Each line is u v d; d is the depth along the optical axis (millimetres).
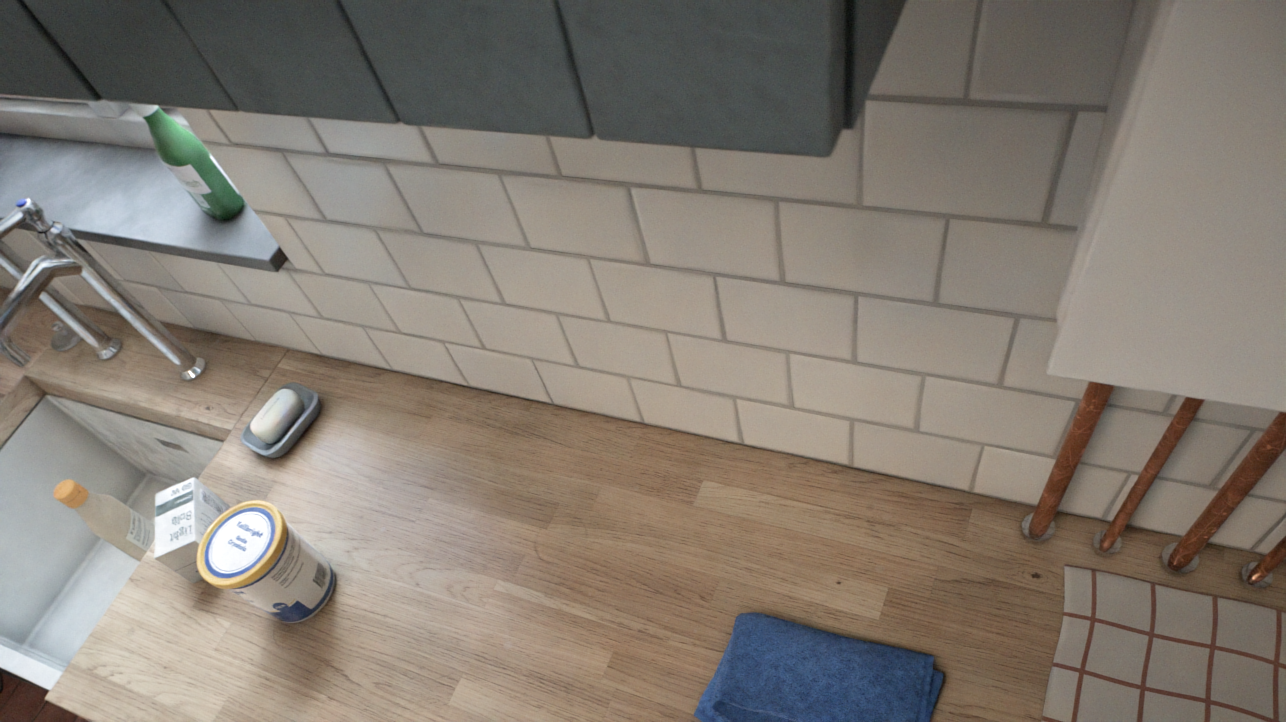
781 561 812
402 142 679
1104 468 701
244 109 311
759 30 209
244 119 731
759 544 826
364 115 289
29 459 1251
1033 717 695
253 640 901
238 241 918
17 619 1292
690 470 886
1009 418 690
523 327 850
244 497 1004
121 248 1043
